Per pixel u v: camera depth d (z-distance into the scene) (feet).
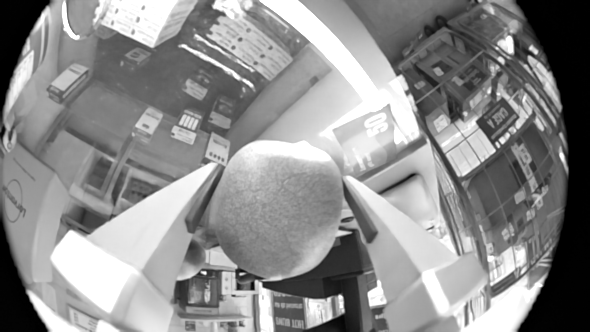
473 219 0.939
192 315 4.352
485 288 0.527
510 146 0.765
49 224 0.353
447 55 1.665
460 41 1.454
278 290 1.584
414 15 1.855
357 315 1.071
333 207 0.167
